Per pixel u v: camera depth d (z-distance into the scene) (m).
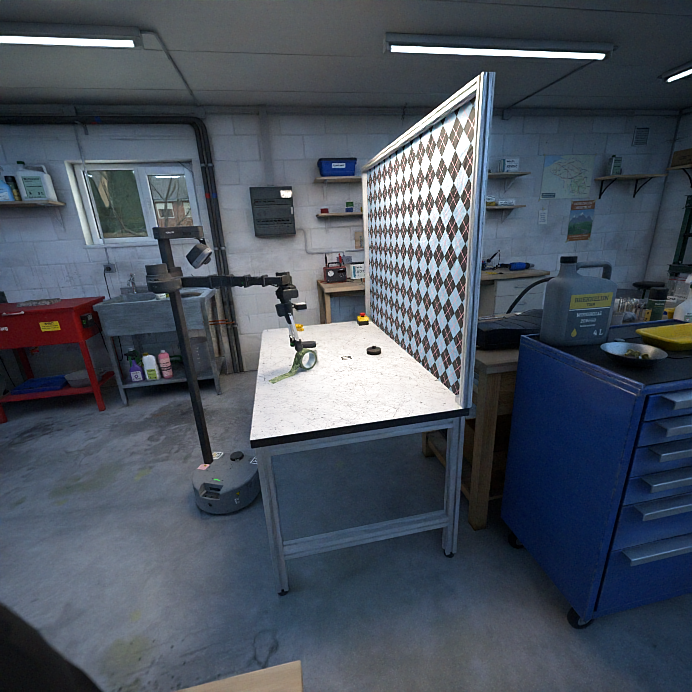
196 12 1.726
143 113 2.859
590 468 1.028
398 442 2.321
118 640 1.247
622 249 4.111
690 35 2.192
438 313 1.437
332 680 1.105
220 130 3.010
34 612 1.358
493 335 1.460
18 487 2.072
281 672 0.529
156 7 1.674
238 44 2.032
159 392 3.277
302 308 1.584
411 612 1.290
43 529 1.755
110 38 1.832
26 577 1.504
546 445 1.201
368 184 2.241
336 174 3.100
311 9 1.748
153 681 1.126
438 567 1.455
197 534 1.678
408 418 1.227
